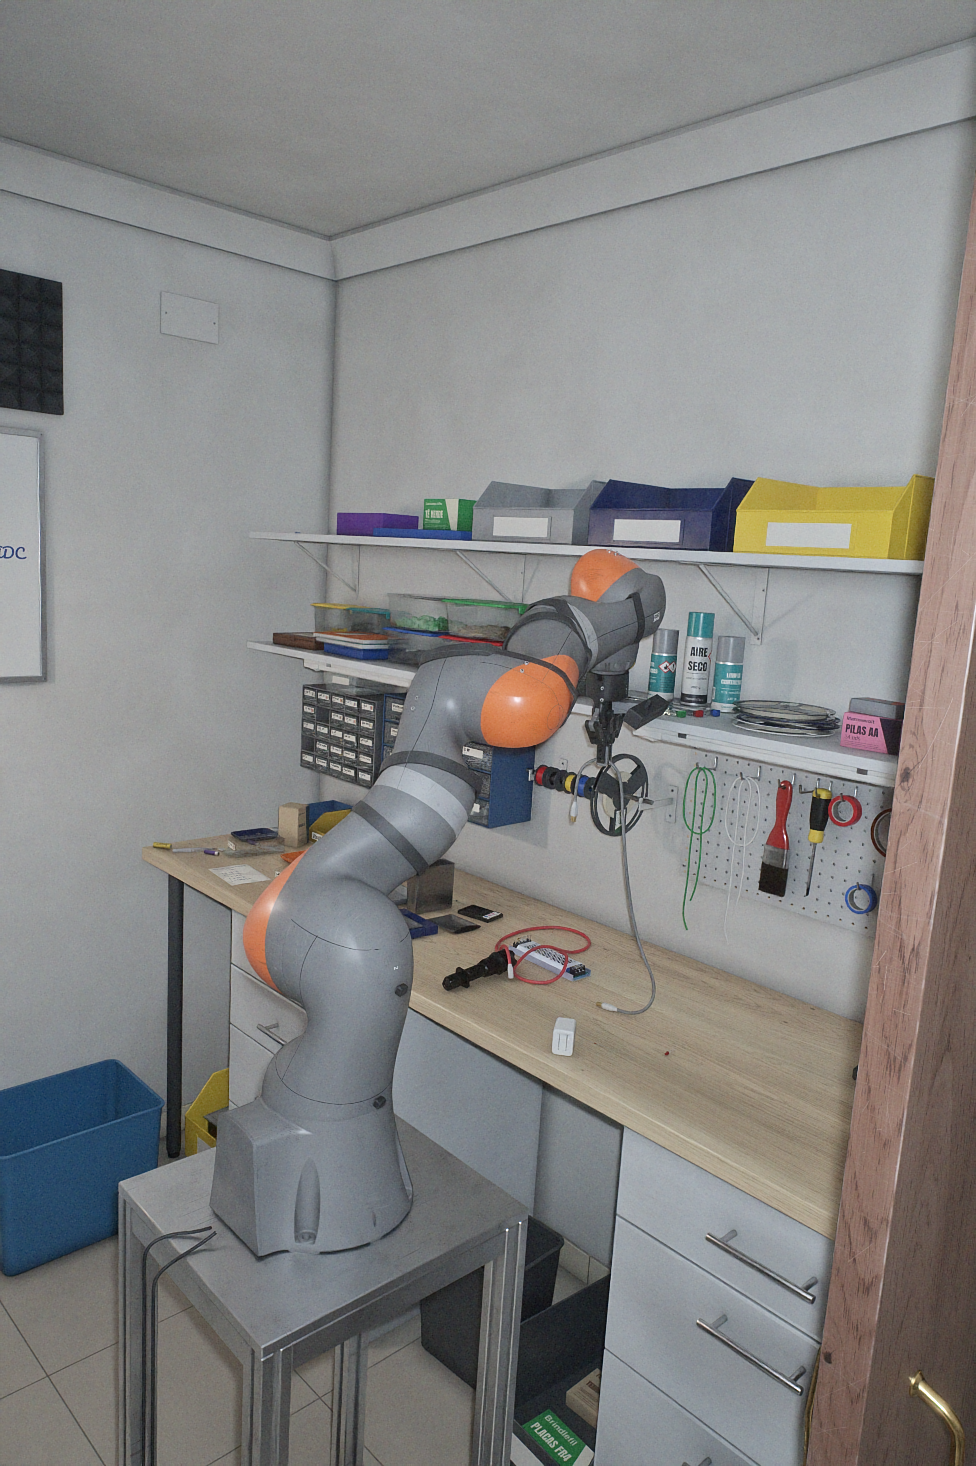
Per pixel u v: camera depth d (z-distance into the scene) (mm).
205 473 2790
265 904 1338
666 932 2275
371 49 1759
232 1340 1192
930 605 672
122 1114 2796
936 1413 802
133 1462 1457
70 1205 2491
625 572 1743
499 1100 2459
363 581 2975
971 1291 876
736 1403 1531
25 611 2523
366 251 2799
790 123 1875
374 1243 1317
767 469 2011
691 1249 1570
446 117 2014
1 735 2541
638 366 2216
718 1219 1529
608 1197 2460
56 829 2674
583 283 2308
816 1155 1496
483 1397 1451
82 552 2602
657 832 2272
